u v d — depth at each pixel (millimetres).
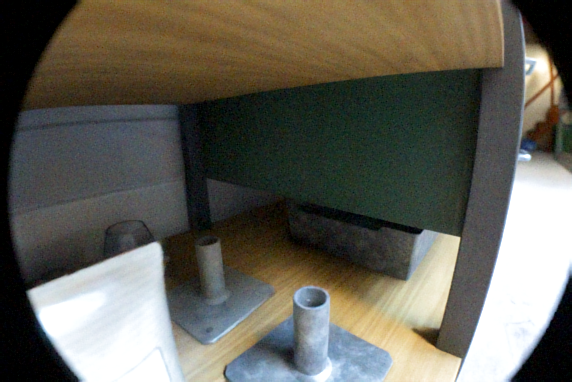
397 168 318
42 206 435
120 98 382
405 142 304
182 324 337
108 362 107
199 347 306
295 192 445
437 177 288
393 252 439
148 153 590
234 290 416
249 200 859
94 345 104
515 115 201
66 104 374
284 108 422
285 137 434
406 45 163
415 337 314
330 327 334
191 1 97
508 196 218
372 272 471
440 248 550
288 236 632
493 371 403
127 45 143
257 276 465
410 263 424
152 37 135
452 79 255
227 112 529
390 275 459
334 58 203
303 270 483
